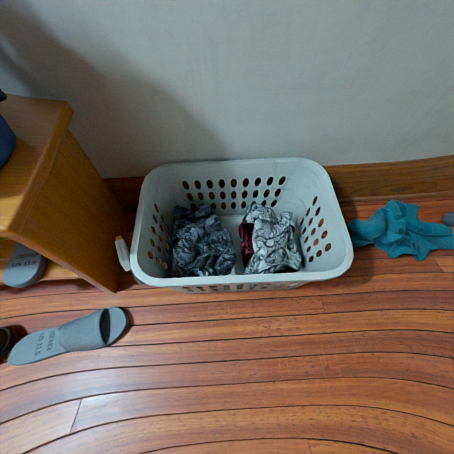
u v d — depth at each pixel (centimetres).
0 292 80.3
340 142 71.7
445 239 83.8
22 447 63.0
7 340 70.4
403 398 64.4
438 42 54.0
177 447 60.0
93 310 76.3
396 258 82.8
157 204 75.2
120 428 62.0
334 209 63.4
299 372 66.7
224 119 62.8
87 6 44.7
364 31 49.4
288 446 59.7
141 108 58.8
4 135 44.3
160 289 79.2
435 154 79.1
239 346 70.3
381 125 67.3
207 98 57.6
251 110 61.0
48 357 68.7
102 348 70.8
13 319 76.0
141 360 69.0
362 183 86.4
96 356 69.8
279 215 77.4
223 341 71.1
